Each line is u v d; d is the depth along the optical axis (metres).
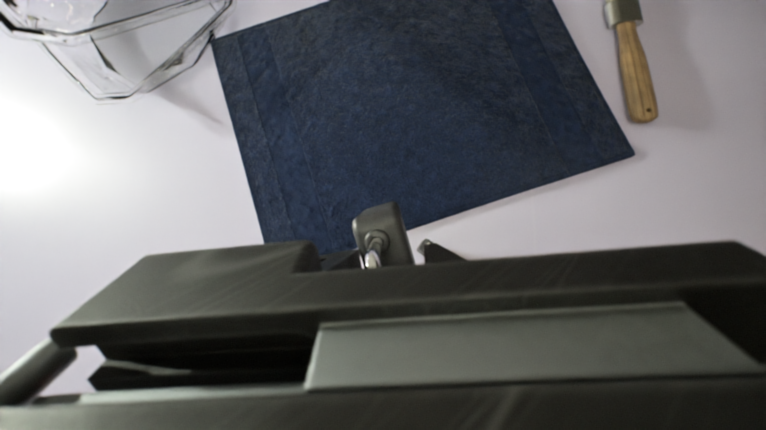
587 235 0.345
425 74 0.385
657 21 0.384
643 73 0.357
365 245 0.087
